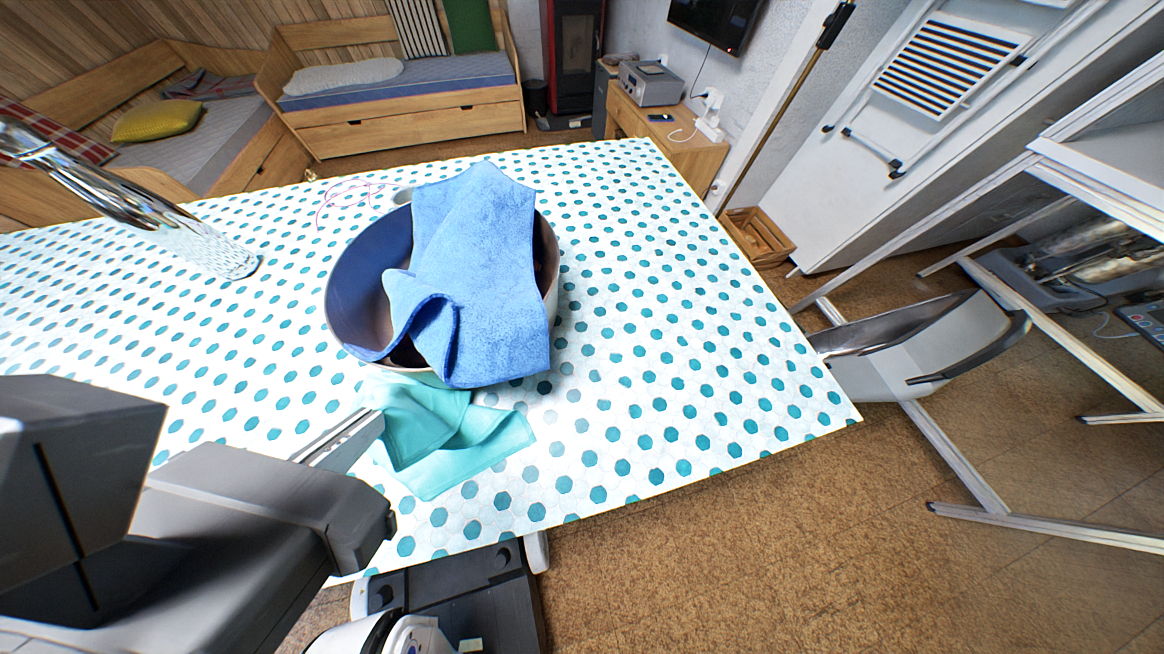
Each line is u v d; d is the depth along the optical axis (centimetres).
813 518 89.4
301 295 42.4
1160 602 75.6
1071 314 122.3
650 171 62.0
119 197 29.7
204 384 34.3
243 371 35.4
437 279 25.8
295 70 186.7
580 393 34.9
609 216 53.0
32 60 114.3
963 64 66.4
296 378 35.1
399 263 38.6
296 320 39.9
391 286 25.5
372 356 23.4
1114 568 80.3
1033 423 106.1
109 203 29.3
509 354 24.7
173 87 157.3
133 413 5.8
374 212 53.4
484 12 194.8
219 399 33.3
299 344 37.8
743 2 91.4
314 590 10.5
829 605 77.3
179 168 122.9
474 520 27.6
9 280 43.5
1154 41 53.0
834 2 75.4
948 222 120.6
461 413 31.8
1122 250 98.9
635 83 138.9
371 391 33.4
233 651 7.4
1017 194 111.7
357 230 50.6
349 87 176.2
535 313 25.9
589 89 225.7
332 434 15.2
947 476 95.7
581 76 215.5
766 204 149.0
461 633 62.9
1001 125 68.0
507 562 66.3
